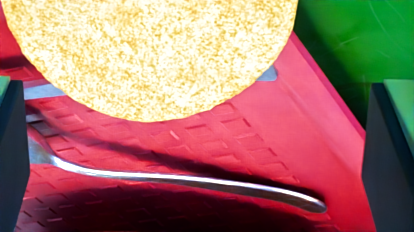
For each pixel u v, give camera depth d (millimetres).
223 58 248
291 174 385
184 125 369
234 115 356
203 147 379
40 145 386
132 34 247
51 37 248
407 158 119
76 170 381
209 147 378
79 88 253
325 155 368
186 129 370
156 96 253
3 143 126
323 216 410
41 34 248
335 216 409
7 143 128
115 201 437
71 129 388
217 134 370
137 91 253
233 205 418
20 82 139
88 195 436
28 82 341
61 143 400
